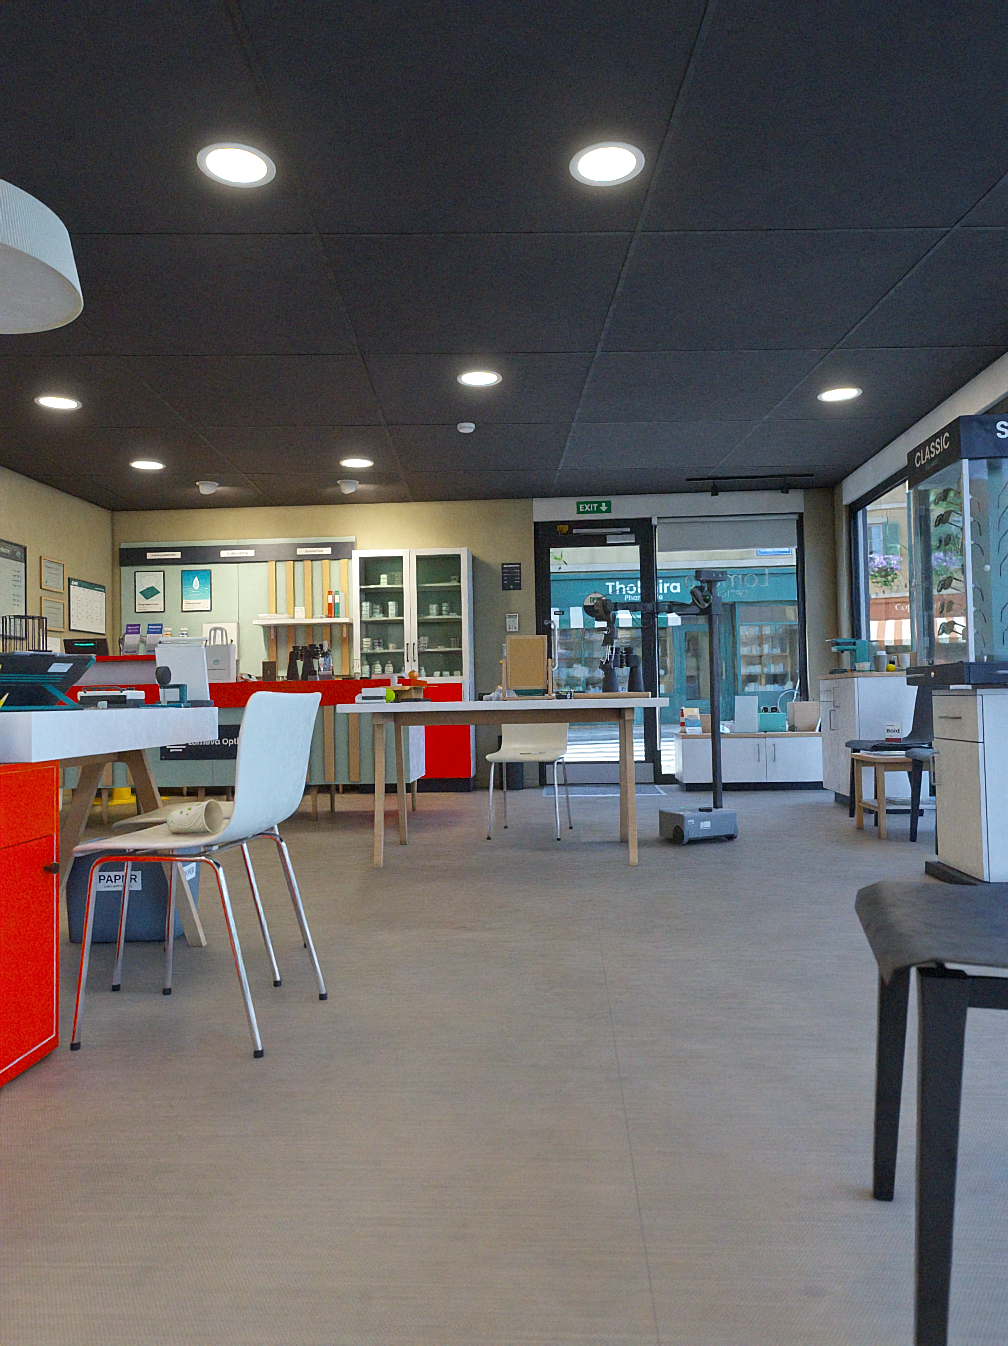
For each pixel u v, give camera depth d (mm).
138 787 2953
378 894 3662
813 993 2358
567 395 5369
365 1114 1717
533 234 3506
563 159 3031
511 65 2583
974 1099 1739
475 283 3909
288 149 2946
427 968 2638
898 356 4870
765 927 3030
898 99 2773
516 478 7356
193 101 2714
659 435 6230
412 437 6159
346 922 3209
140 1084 1879
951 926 1209
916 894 1366
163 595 8228
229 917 2037
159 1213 1403
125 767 6000
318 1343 1114
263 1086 1853
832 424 6066
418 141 2920
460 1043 2059
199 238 3498
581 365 4892
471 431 5918
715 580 4890
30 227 2057
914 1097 1750
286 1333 1133
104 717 2291
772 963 2625
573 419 5832
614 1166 1511
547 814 6078
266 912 3390
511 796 7247
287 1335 1129
